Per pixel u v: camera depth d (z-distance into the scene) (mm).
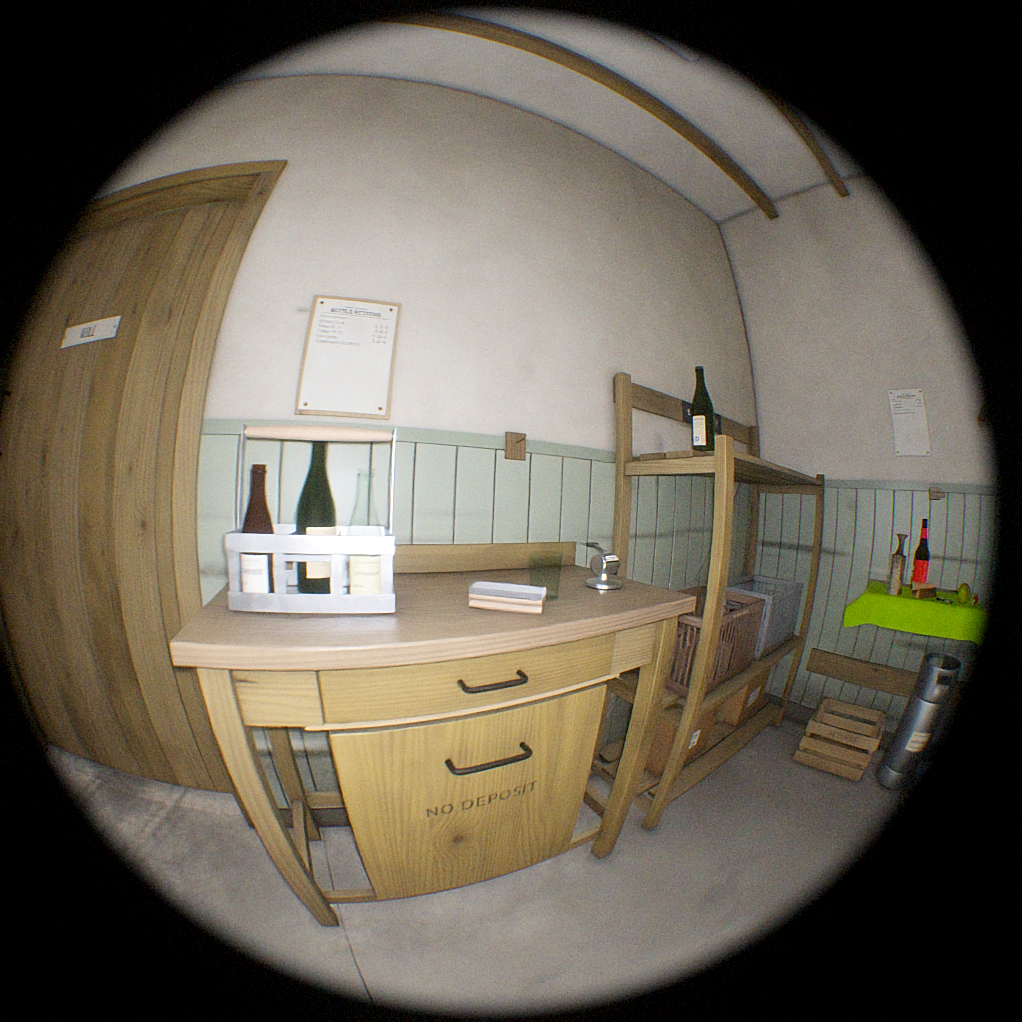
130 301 597
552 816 633
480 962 347
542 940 423
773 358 1454
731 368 1488
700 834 731
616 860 708
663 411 1237
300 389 760
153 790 601
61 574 545
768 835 597
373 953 334
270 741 689
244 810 674
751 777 941
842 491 1158
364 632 472
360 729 473
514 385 996
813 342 1206
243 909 330
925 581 629
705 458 835
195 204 605
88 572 608
